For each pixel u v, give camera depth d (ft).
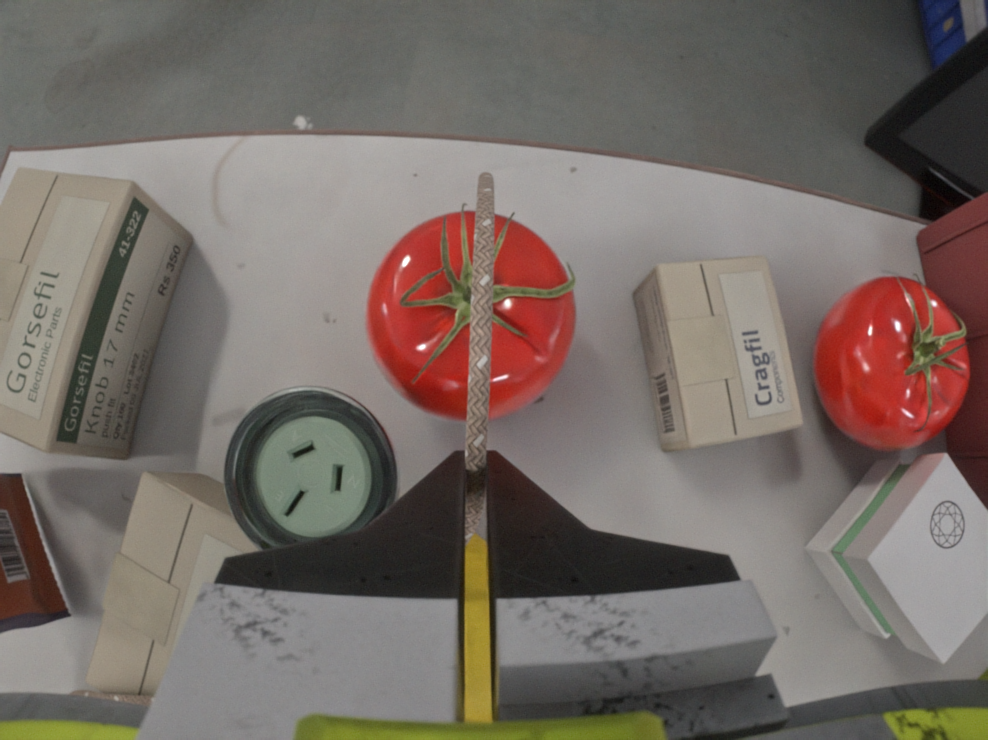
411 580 0.256
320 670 0.198
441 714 0.183
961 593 0.554
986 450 0.663
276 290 0.781
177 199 0.809
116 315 0.639
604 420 0.753
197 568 0.548
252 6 3.862
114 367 0.657
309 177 0.816
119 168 0.822
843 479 0.740
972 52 2.483
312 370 0.759
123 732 0.188
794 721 0.210
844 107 3.773
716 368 0.650
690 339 0.657
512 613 0.229
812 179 3.612
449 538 0.295
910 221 0.830
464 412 0.600
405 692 0.191
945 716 0.193
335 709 0.182
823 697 0.673
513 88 3.683
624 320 0.780
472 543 0.600
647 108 3.677
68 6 3.906
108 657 0.521
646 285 0.718
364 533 0.298
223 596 0.228
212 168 0.820
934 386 0.577
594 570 0.261
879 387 0.584
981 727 0.189
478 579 0.556
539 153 0.829
